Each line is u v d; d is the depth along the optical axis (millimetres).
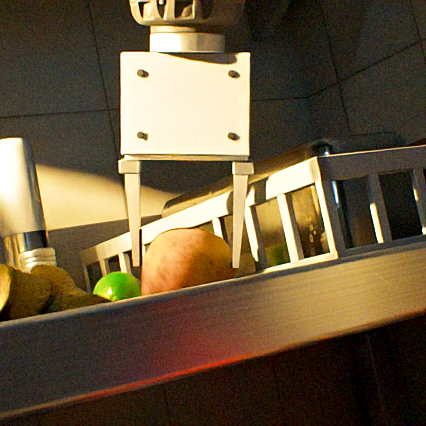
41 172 1278
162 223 945
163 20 726
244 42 1516
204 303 553
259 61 1524
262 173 912
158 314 535
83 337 507
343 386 1483
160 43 743
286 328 581
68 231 1267
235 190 777
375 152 756
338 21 1471
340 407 1471
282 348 577
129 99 757
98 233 1291
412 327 1410
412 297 644
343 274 614
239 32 1514
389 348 1460
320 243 840
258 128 1495
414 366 1415
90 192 1312
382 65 1398
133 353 521
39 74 1306
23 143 1047
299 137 1537
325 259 726
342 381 1484
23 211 1029
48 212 1272
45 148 1288
